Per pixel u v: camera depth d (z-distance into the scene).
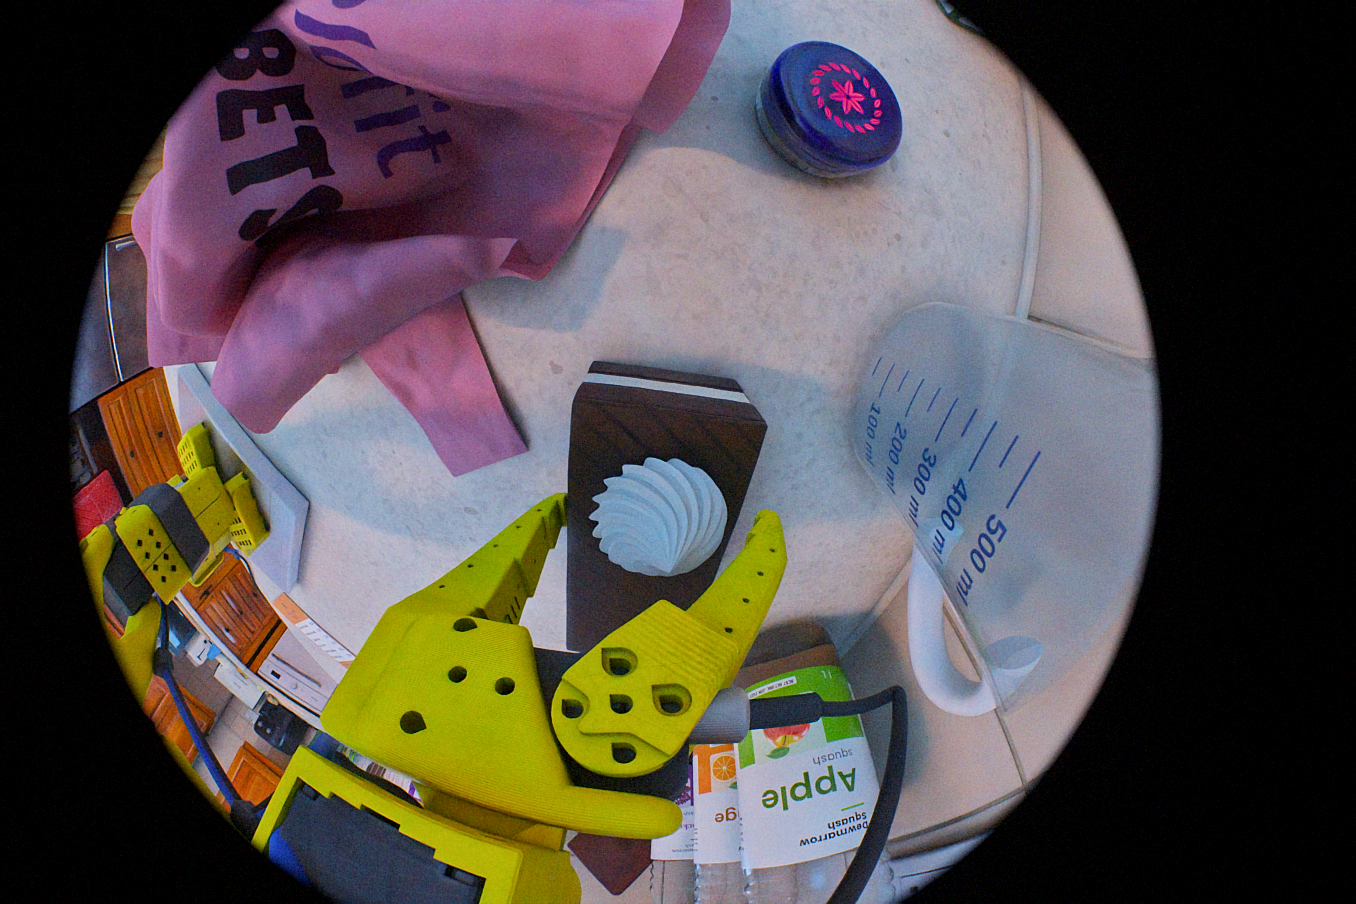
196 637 0.899
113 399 0.450
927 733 0.099
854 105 0.057
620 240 0.107
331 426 0.150
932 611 0.100
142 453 0.638
